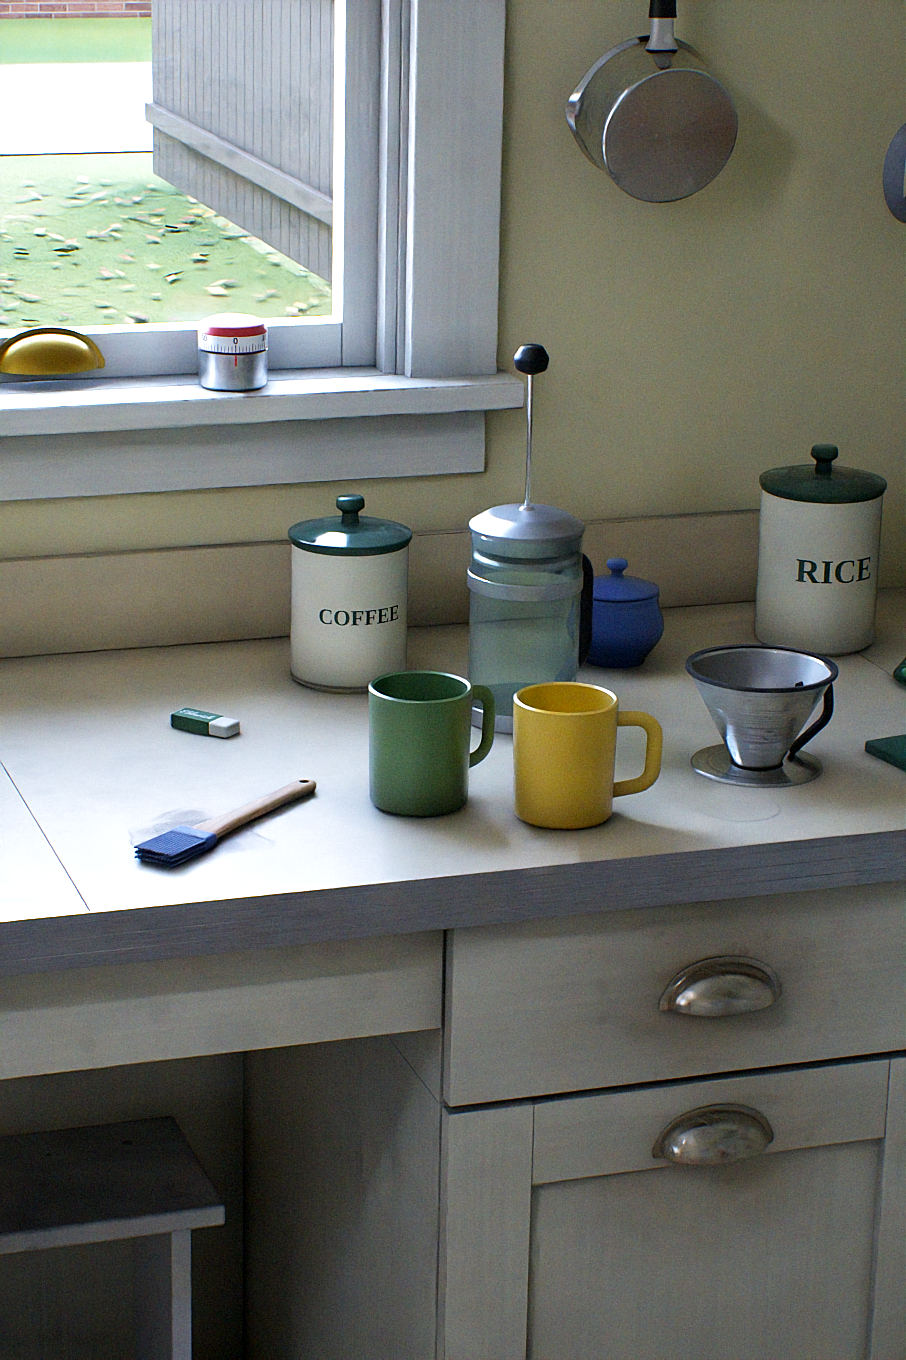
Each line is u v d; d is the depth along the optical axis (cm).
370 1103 261.2
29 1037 229.7
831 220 298.1
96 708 269.2
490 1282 246.8
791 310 299.5
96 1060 232.0
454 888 233.0
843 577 286.0
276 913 228.9
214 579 286.8
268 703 271.6
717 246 295.1
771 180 294.9
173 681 277.0
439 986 239.4
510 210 287.5
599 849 238.7
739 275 296.7
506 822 244.1
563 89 285.7
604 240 291.3
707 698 254.1
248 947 229.0
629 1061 245.0
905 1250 258.9
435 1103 243.7
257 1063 297.2
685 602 303.0
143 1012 232.1
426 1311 250.4
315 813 245.1
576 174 288.5
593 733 240.2
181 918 226.6
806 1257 256.9
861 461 306.7
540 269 290.1
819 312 300.6
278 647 287.6
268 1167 296.3
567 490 297.5
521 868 234.4
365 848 237.9
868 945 249.0
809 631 287.4
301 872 232.8
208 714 264.4
